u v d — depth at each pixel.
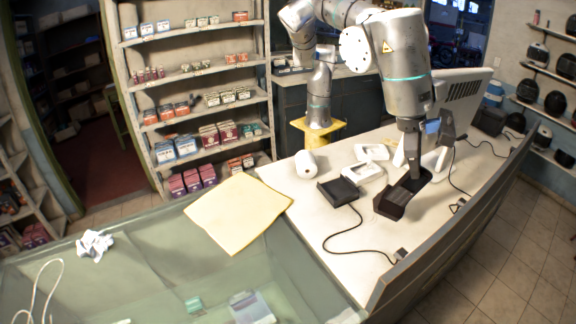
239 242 0.578
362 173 0.844
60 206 1.367
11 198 0.854
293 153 2.225
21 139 0.951
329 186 0.767
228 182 0.774
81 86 2.974
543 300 1.105
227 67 1.559
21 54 1.697
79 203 1.562
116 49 1.049
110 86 2.199
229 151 2.282
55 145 2.605
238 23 1.441
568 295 1.069
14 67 0.755
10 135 0.881
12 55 0.715
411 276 0.456
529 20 1.730
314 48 0.982
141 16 1.268
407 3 2.634
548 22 1.556
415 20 0.338
